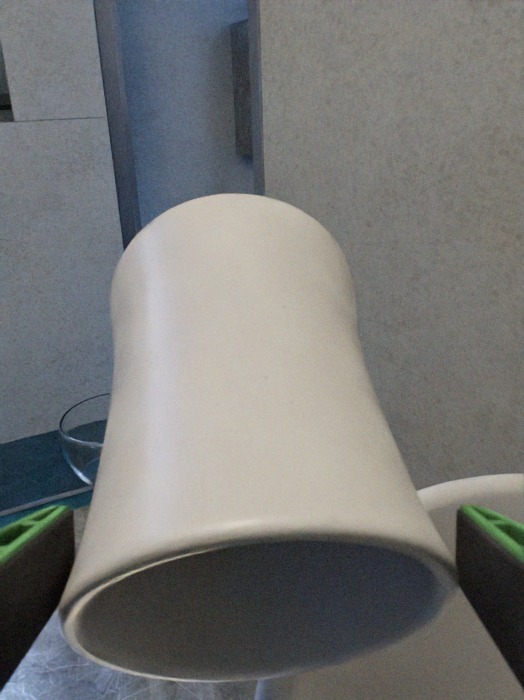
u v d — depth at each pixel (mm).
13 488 1807
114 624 134
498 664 337
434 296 602
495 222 511
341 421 119
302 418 115
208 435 111
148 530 98
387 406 720
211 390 121
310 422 115
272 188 859
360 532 96
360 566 153
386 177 627
